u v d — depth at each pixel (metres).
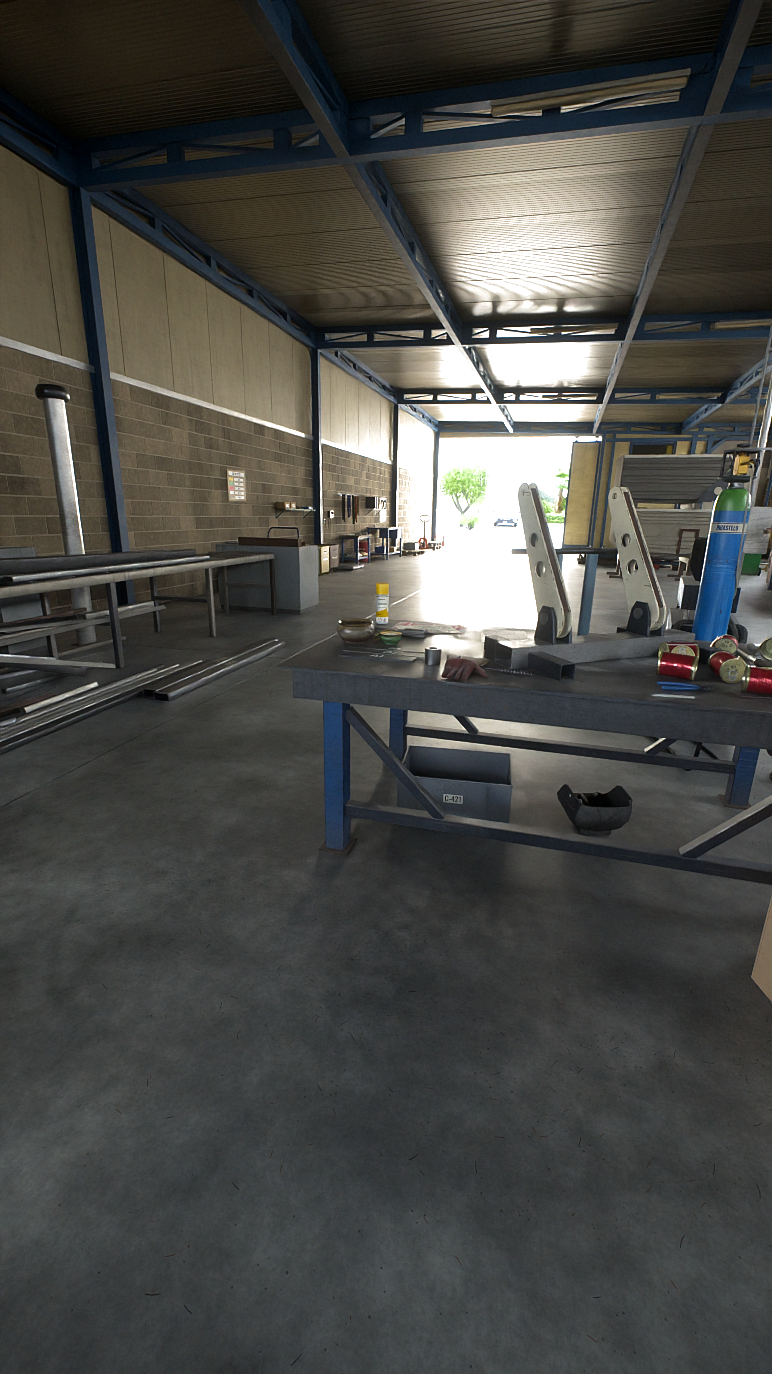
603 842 2.034
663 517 12.337
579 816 2.379
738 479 3.487
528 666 2.132
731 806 2.723
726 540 3.580
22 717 3.619
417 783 2.175
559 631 2.146
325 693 2.132
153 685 4.235
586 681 1.981
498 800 2.492
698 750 2.910
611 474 22.746
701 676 2.072
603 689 1.893
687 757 2.774
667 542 12.449
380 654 2.260
